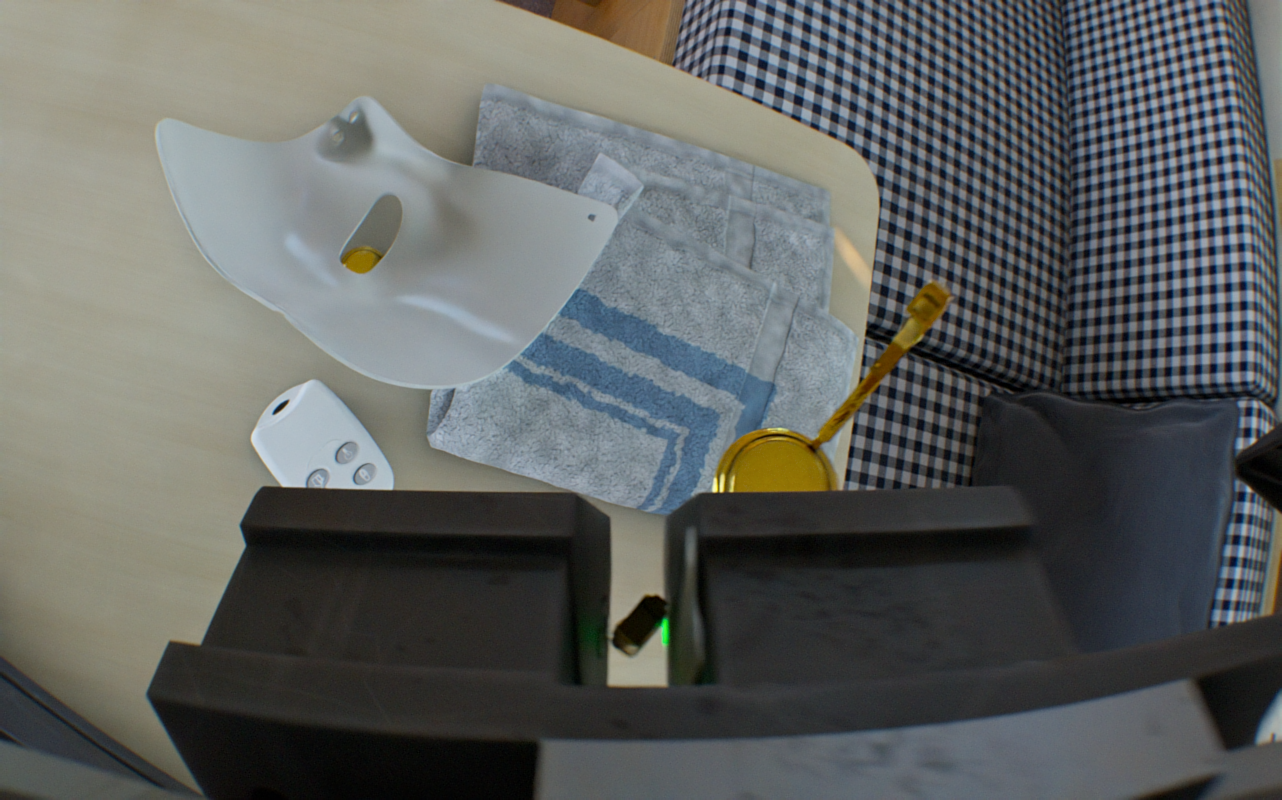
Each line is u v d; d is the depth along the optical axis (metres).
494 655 0.055
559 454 0.395
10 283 0.305
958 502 0.065
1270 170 0.762
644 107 0.443
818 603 0.059
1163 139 0.827
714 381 0.435
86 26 0.320
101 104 0.326
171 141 0.289
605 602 0.126
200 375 0.346
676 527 0.104
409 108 0.391
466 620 0.058
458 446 0.374
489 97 0.395
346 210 0.345
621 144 0.428
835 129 0.797
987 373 0.885
